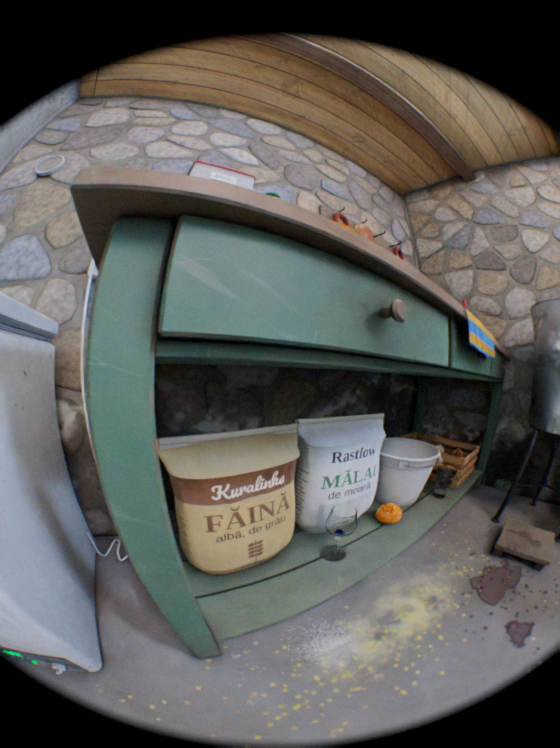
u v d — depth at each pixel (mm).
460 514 793
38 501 275
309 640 299
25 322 275
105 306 140
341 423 666
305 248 201
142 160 461
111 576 427
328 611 401
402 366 332
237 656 240
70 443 555
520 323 839
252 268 178
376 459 674
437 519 638
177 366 715
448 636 208
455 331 408
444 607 320
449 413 1292
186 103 384
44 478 332
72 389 556
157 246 149
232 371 810
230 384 822
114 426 155
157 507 176
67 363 536
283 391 925
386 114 443
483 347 445
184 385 741
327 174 895
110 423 153
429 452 848
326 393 1046
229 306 174
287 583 422
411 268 259
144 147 441
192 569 443
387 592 445
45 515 283
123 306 147
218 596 362
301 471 629
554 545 336
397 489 750
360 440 624
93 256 189
